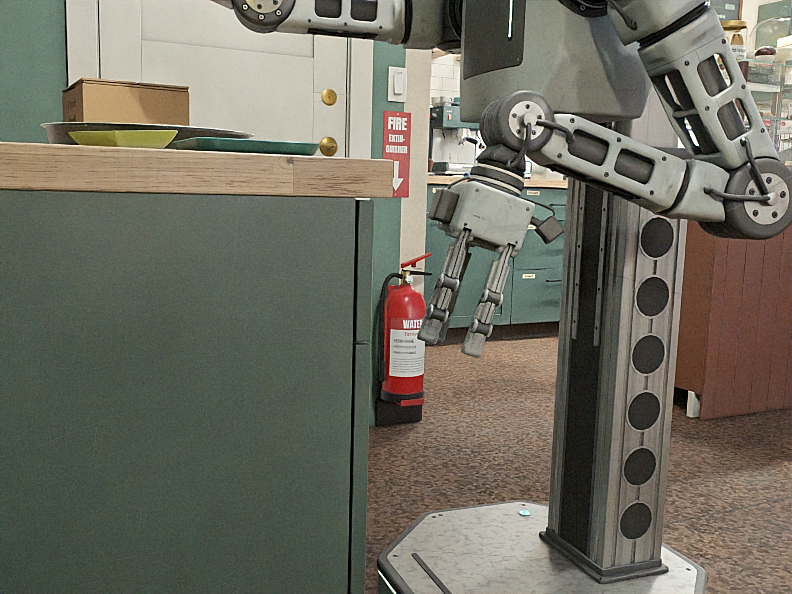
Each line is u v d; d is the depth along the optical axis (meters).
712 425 2.965
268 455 0.804
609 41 1.008
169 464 0.760
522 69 1.032
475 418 2.967
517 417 2.996
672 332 1.194
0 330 0.679
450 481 2.320
